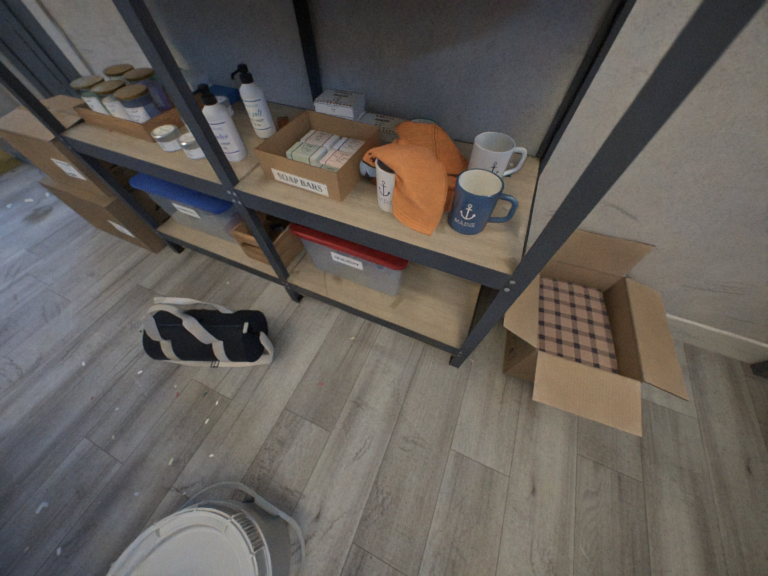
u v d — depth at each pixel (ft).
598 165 0.945
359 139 2.242
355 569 2.153
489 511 2.347
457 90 2.169
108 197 3.403
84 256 4.048
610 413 2.119
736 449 2.582
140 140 2.473
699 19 0.627
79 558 2.197
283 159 1.864
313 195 1.998
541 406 2.819
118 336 3.309
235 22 2.455
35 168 5.380
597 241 2.595
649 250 2.493
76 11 3.073
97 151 2.489
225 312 2.852
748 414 2.753
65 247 4.156
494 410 2.803
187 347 2.722
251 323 2.877
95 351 3.202
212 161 1.865
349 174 1.905
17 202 4.784
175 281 3.770
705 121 1.735
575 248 2.728
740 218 2.061
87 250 4.116
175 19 2.666
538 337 2.642
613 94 1.814
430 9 1.855
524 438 2.657
